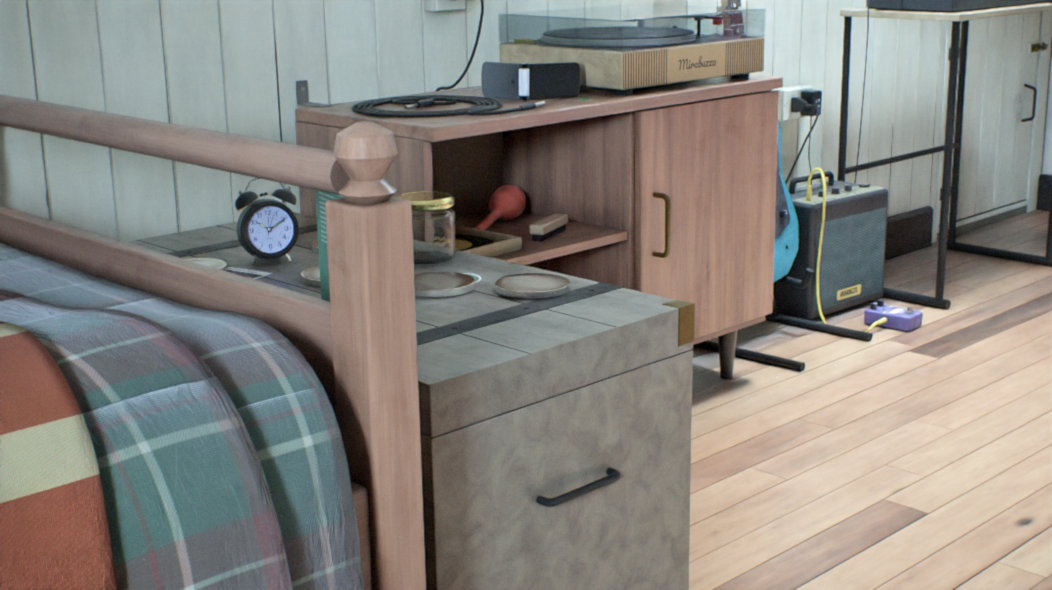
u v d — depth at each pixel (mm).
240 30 2350
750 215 2769
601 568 1753
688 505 1858
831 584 2017
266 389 1260
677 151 2577
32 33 2102
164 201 2307
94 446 1123
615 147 2537
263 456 1234
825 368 2975
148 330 1237
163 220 2312
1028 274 3716
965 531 2182
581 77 2541
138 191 2271
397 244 1311
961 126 3899
